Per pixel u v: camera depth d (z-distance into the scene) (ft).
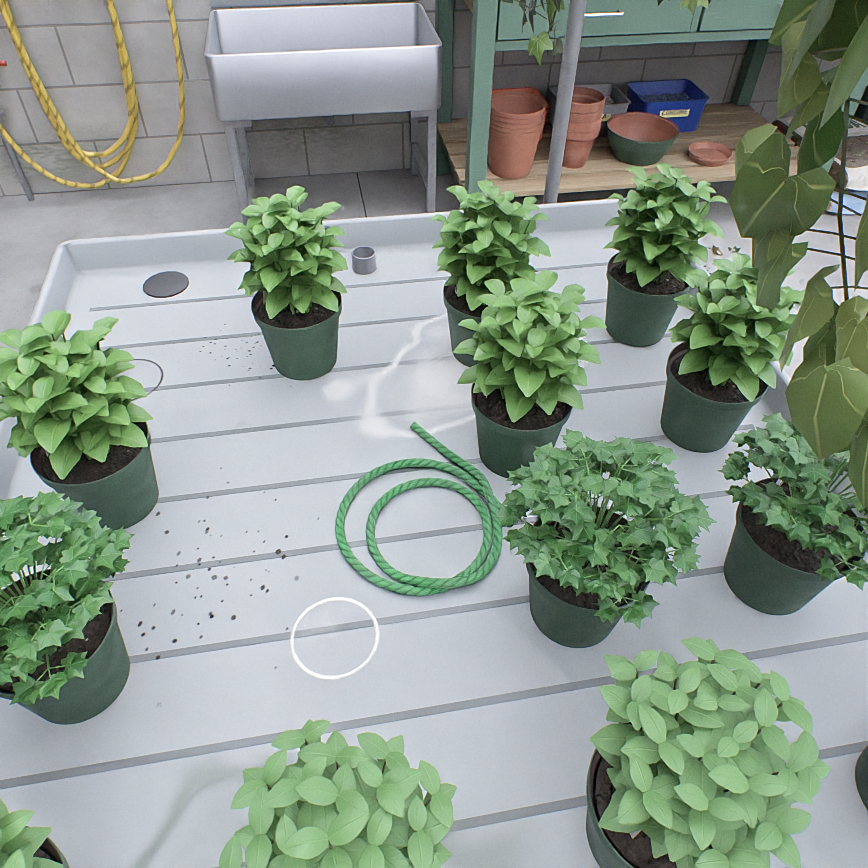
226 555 2.564
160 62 8.391
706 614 2.429
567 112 3.777
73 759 2.067
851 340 1.086
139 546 2.585
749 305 2.493
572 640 2.279
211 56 7.003
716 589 2.498
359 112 7.640
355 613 2.410
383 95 7.557
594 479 1.886
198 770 2.051
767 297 1.256
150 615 2.393
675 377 2.830
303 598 2.447
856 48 0.899
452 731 2.141
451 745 2.112
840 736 2.149
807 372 1.146
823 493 2.009
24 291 7.737
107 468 2.440
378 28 8.420
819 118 1.116
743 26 7.054
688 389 2.778
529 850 1.923
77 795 2.000
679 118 9.014
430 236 4.006
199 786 2.022
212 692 2.212
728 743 1.375
